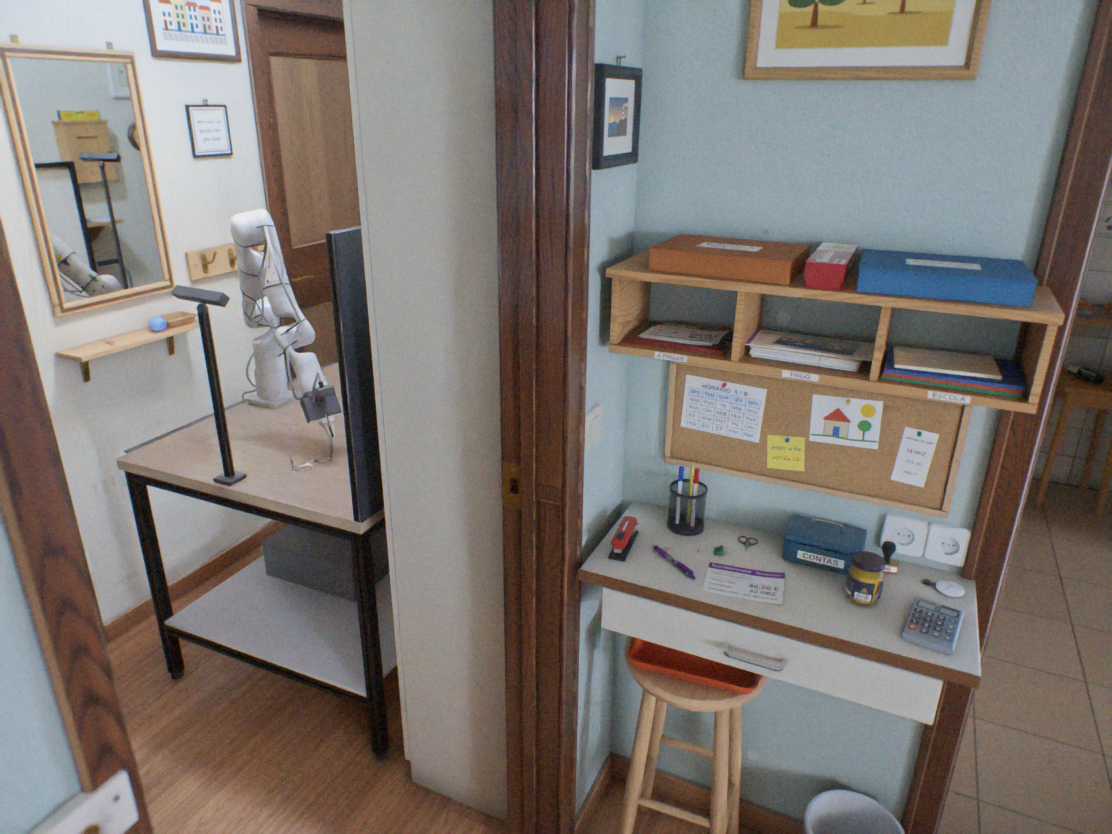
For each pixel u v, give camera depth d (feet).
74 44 7.268
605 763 6.826
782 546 5.362
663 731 6.613
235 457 7.228
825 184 4.644
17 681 1.844
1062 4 3.900
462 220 4.790
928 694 4.310
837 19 4.314
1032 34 3.990
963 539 4.957
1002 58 4.077
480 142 4.563
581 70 3.994
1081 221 4.131
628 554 5.247
